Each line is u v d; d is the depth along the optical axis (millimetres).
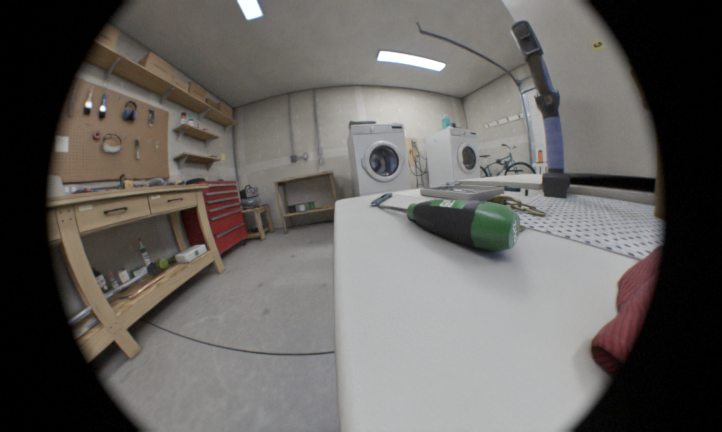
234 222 1559
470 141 1815
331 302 748
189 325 414
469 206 74
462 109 2662
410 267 74
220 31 548
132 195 306
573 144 102
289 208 2295
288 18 731
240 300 725
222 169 1823
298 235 2037
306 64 1523
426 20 831
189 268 692
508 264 51
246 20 577
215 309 599
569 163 120
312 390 279
